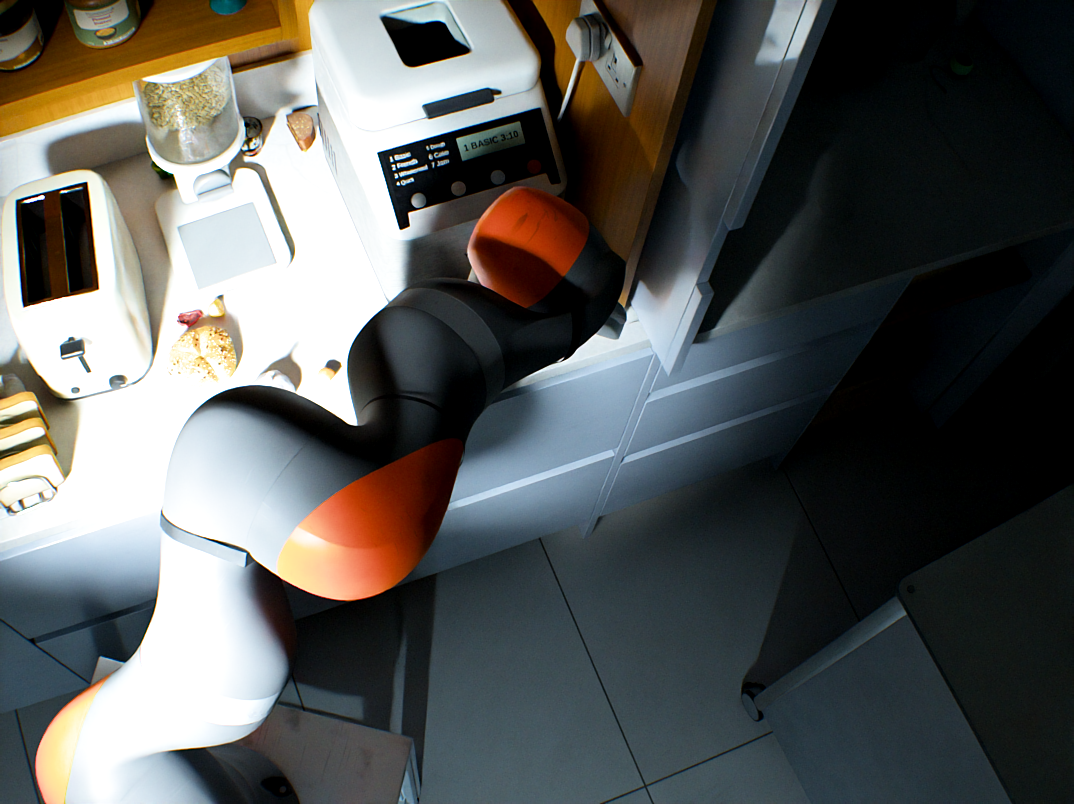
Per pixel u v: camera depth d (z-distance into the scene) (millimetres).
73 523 1350
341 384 1463
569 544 2357
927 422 2581
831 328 1800
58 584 1511
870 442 2540
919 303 1973
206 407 841
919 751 1565
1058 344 2118
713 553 2378
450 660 2219
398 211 1329
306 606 2047
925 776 1572
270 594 909
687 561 2365
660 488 2247
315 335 1493
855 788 1835
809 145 1739
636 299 1533
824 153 1735
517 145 1362
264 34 1073
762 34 984
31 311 1255
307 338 1489
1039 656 1417
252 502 808
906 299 1973
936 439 2562
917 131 1784
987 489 2515
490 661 2226
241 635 873
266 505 804
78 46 1042
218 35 1061
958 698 1381
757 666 2273
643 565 2351
